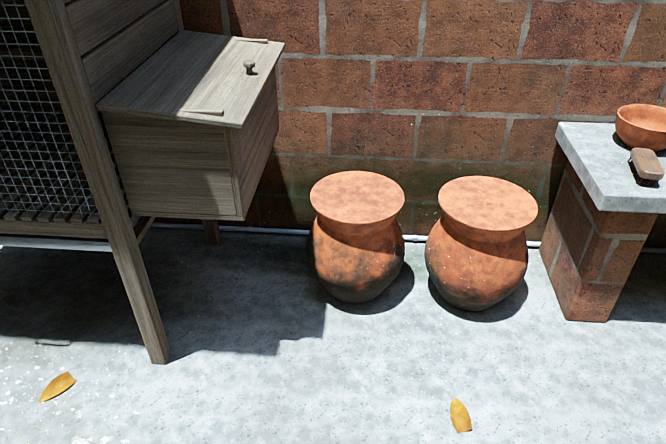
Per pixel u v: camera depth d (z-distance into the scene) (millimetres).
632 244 1508
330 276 1649
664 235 1976
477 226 1494
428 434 1395
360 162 1903
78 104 1059
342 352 1625
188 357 1613
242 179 1250
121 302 1812
